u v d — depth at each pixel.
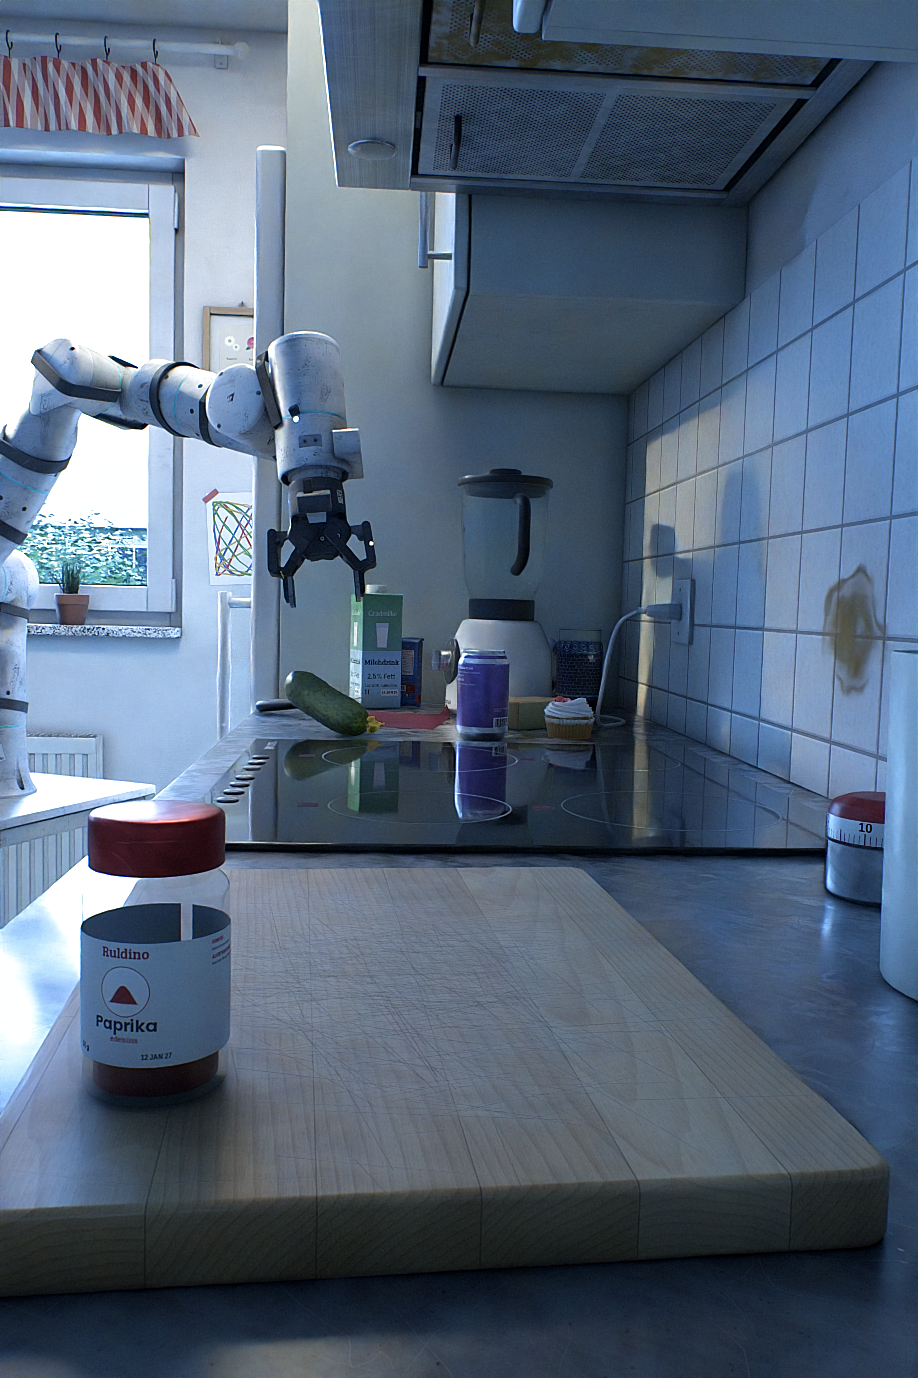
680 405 1.617
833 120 1.100
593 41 0.739
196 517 2.977
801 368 1.149
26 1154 0.305
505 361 1.716
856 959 0.569
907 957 0.512
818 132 1.138
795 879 0.736
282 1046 0.383
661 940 0.593
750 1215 0.302
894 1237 0.315
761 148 1.192
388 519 1.947
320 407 1.496
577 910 0.564
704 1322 0.275
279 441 1.506
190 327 2.936
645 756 1.283
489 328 1.514
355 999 0.430
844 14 0.698
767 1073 0.371
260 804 0.920
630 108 1.094
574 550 1.974
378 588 1.838
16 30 2.847
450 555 1.959
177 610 3.092
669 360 1.681
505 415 1.946
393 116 1.119
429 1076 0.362
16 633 1.940
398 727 1.567
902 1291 0.290
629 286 1.349
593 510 1.970
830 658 1.061
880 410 0.964
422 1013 0.417
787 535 1.180
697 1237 0.300
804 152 1.175
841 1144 0.323
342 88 1.061
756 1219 0.302
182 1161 0.303
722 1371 0.258
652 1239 0.299
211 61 2.886
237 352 2.942
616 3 0.692
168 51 2.815
